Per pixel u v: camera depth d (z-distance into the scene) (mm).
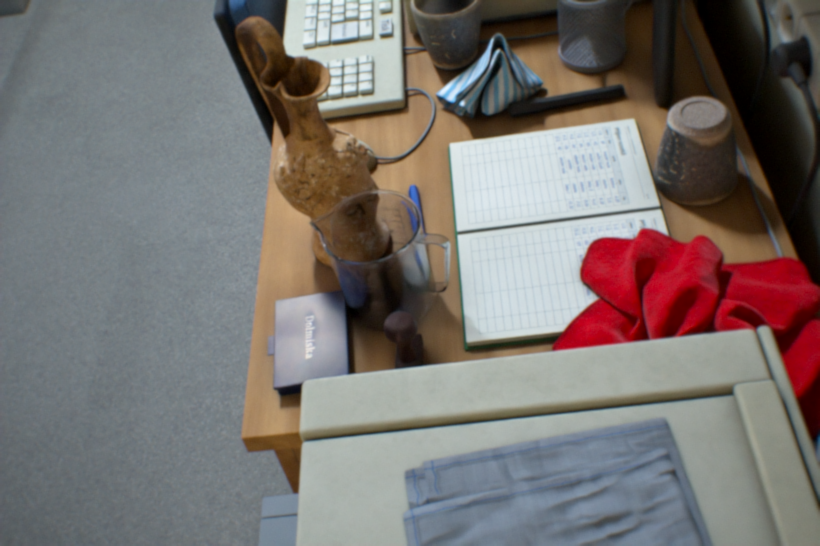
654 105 1156
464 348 954
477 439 687
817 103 908
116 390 1970
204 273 2157
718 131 982
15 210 2411
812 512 598
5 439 1930
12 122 2672
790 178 1163
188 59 2745
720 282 949
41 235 2331
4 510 1816
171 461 1832
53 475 1853
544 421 688
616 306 938
